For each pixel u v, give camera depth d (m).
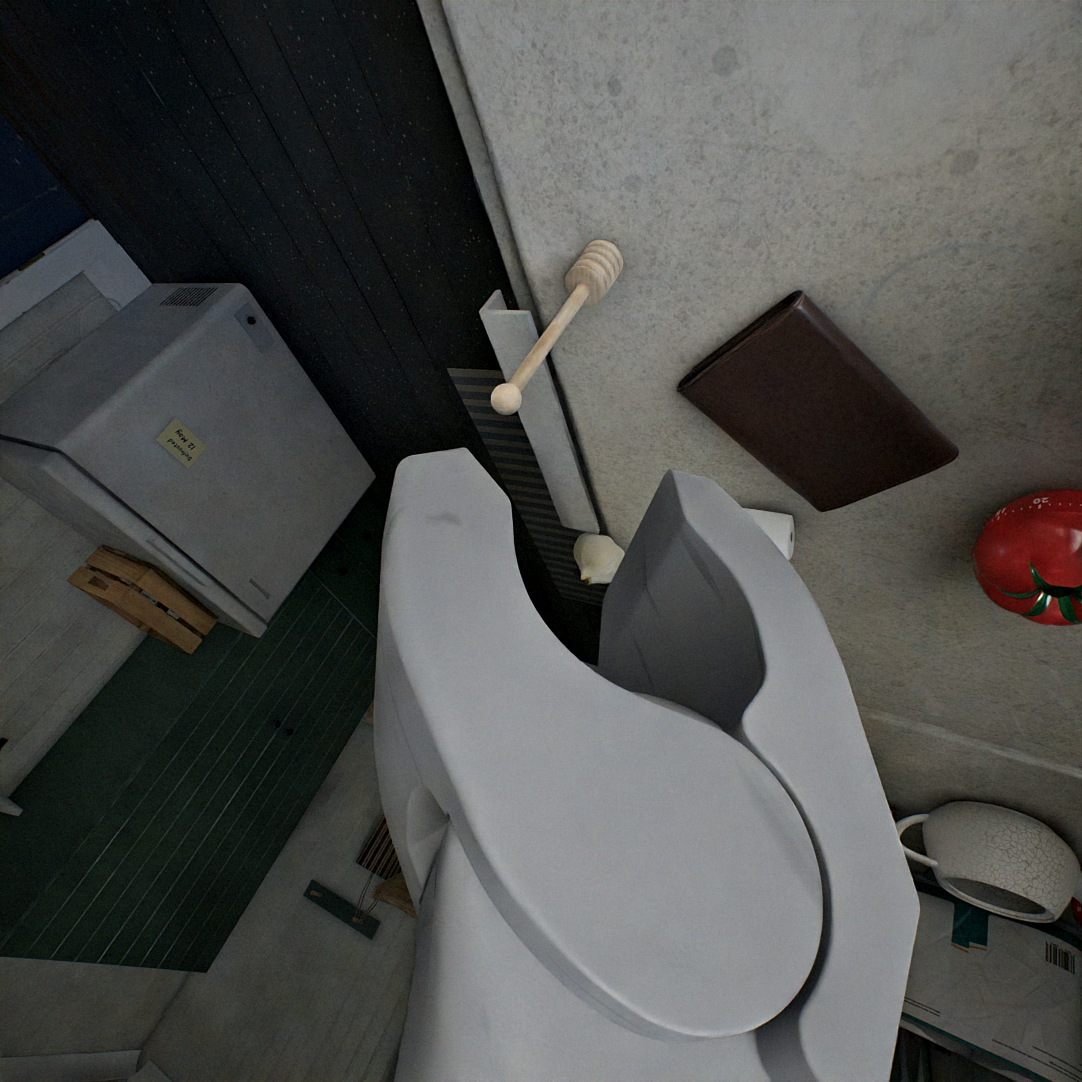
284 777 2.703
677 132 0.240
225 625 2.422
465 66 0.255
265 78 1.375
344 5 1.176
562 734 0.094
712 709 0.130
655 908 0.080
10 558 2.058
